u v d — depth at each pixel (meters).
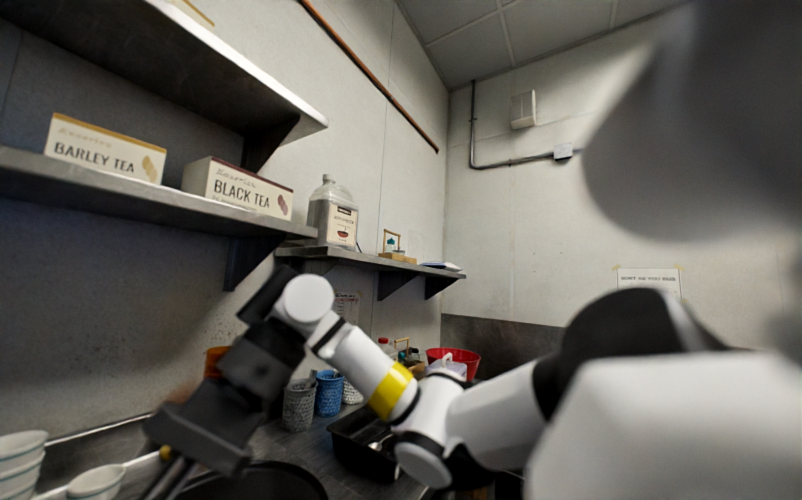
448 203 2.299
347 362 0.375
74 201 0.497
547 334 1.768
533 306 1.839
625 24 1.755
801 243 0.053
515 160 2.014
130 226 0.653
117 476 0.529
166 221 0.639
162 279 0.702
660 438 0.071
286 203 0.782
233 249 0.849
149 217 0.603
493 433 0.284
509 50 1.996
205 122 0.793
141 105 0.674
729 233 0.073
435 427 0.344
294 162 1.049
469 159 2.250
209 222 0.619
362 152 1.398
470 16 1.774
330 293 0.367
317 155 1.146
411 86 1.855
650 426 0.077
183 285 0.740
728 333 1.348
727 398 0.084
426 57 2.064
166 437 0.277
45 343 0.544
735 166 0.058
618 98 0.080
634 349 0.178
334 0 1.247
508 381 0.298
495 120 2.173
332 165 1.218
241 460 0.303
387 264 1.085
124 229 0.644
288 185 1.024
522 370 0.290
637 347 0.177
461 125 2.335
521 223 1.955
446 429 0.346
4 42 0.509
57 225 0.560
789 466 0.054
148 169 0.545
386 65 1.600
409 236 1.795
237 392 0.318
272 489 0.564
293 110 0.728
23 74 0.528
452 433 0.331
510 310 1.912
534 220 1.910
